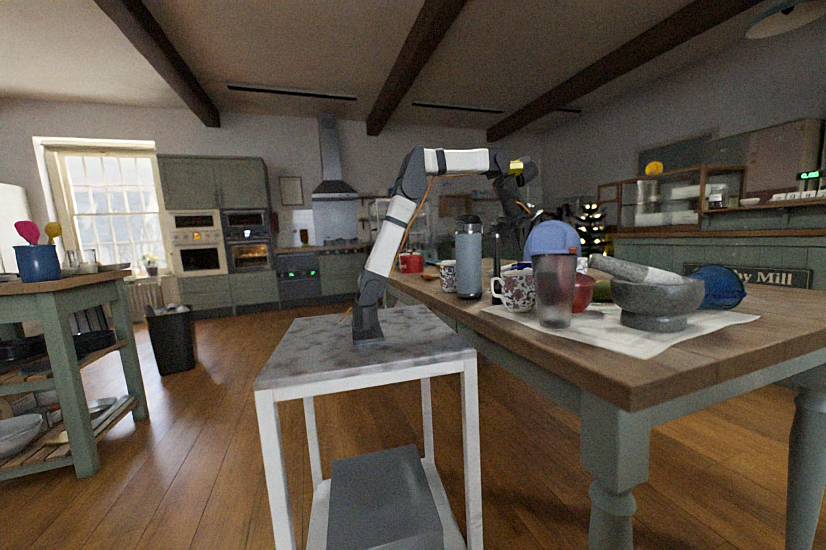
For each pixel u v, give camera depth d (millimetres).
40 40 2844
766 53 3317
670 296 545
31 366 1415
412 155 732
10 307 1275
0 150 3852
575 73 4024
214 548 1048
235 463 1450
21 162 3927
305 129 4989
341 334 772
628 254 2657
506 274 752
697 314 676
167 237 4641
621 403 412
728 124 3666
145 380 2428
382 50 3291
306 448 1527
